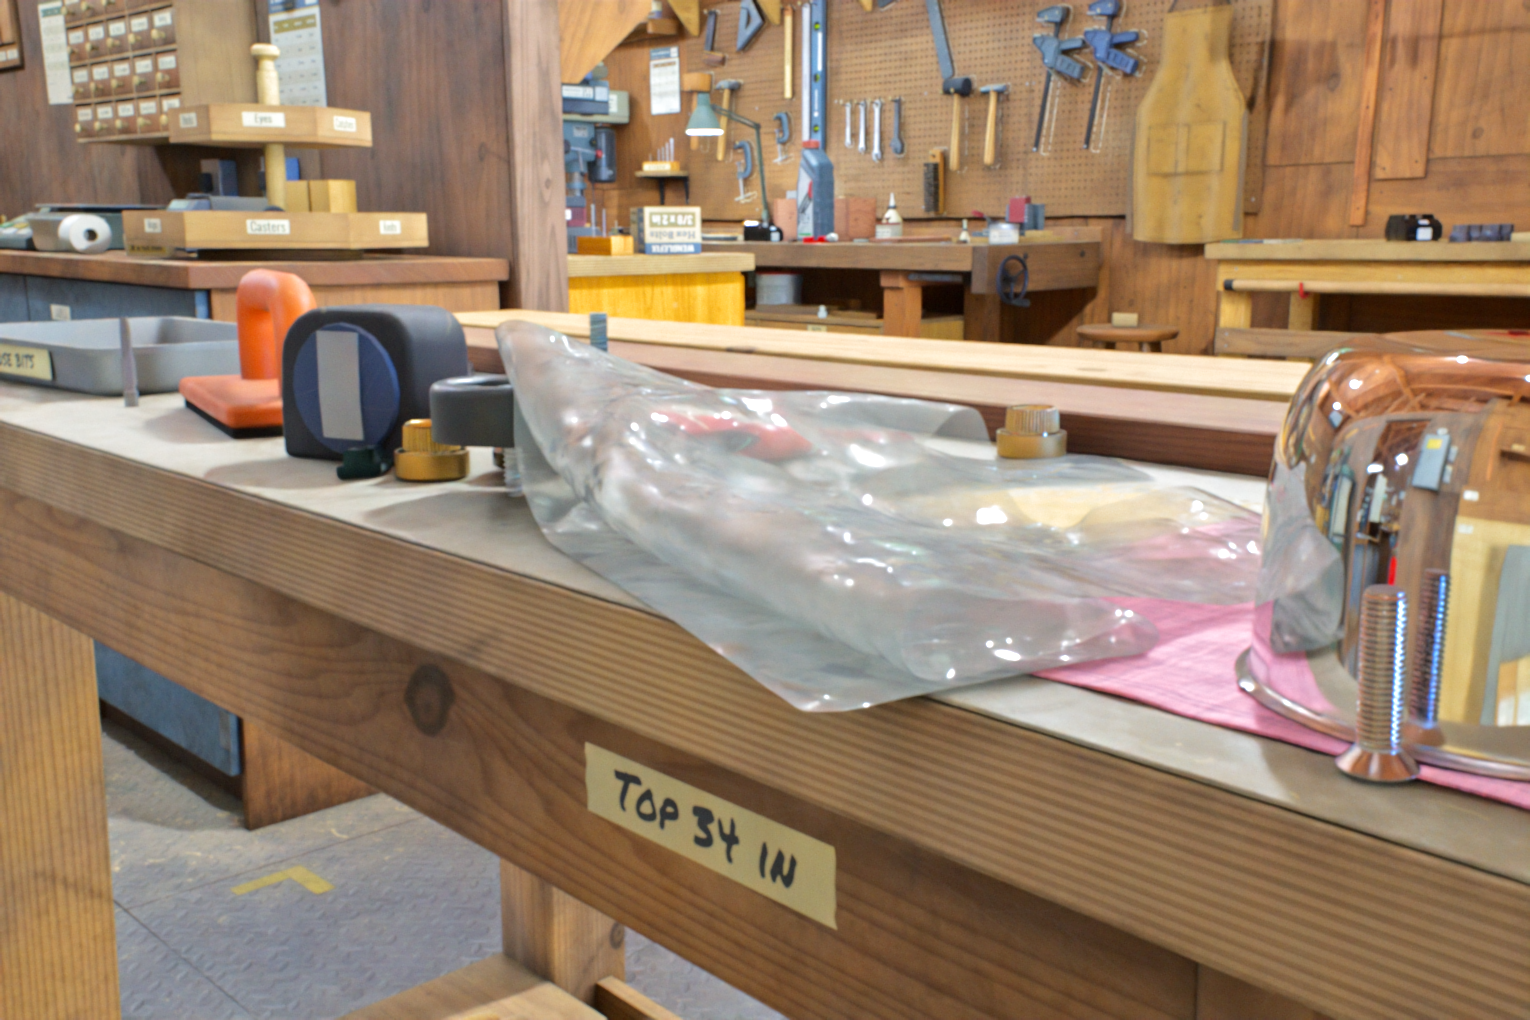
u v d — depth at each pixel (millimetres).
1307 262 4081
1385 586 283
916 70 5556
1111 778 302
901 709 343
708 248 5596
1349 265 4000
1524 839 261
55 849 1104
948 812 336
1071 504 553
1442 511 286
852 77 5792
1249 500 562
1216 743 305
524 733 532
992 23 5280
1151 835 297
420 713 586
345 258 2485
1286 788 282
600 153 6654
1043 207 5025
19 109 4228
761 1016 1850
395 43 2758
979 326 5291
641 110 6790
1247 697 330
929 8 5456
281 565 578
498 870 2263
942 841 339
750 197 6301
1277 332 4168
